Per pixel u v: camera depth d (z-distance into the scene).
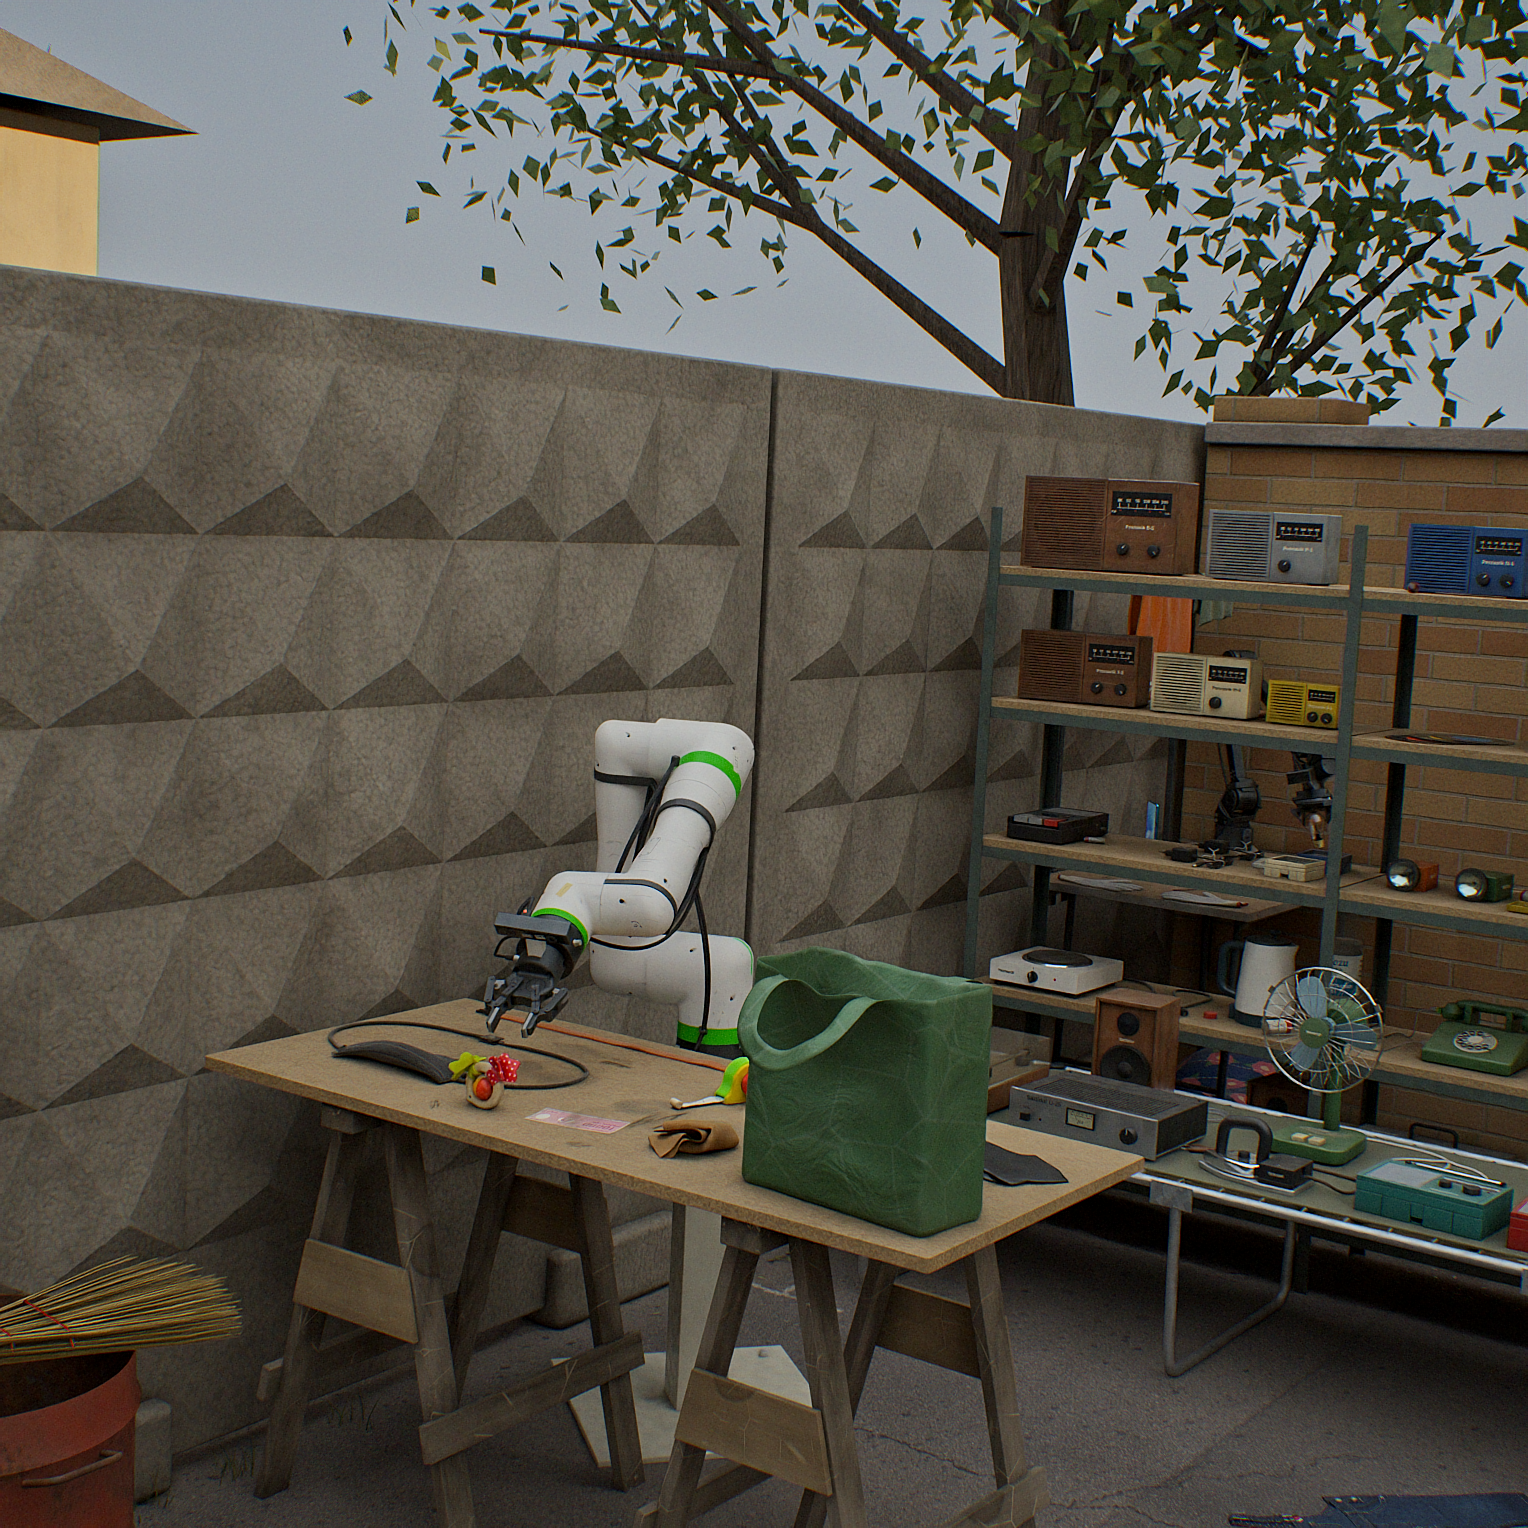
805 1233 2.939
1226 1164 4.387
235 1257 3.838
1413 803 6.247
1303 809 6.066
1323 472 6.341
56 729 3.422
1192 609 6.687
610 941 4.081
